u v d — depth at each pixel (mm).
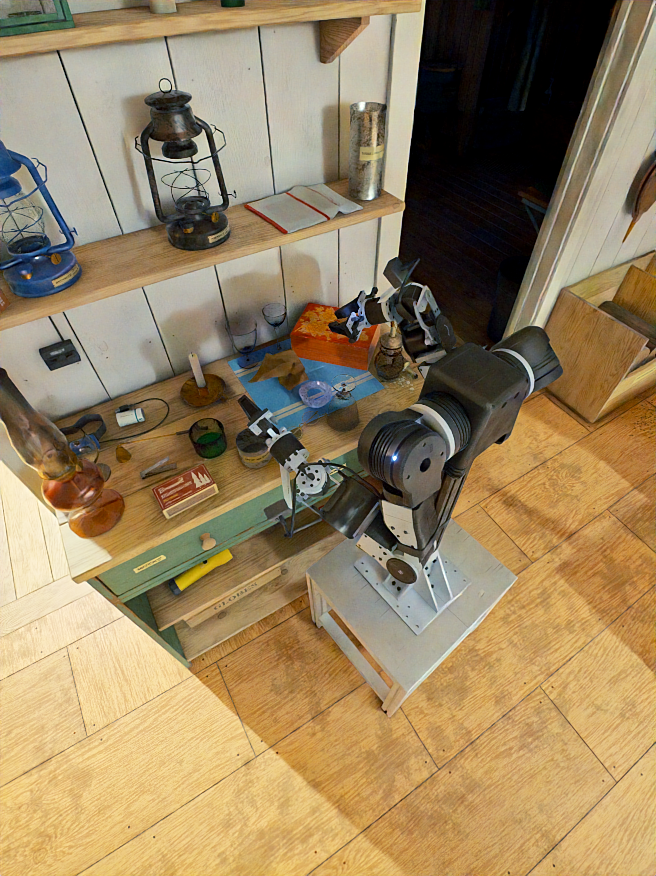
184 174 901
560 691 1463
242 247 872
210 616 1546
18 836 1217
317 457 1038
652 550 1785
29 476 1168
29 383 1019
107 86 741
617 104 1423
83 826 1236
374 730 1397
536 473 2034
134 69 745
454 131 4340
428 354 931
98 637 1577
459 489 884
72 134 761
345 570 1253
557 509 1912
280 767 1334
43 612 1631
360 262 1307
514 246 3389
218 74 815
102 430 1074
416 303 869
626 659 1523
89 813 1256
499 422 668
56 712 1423
